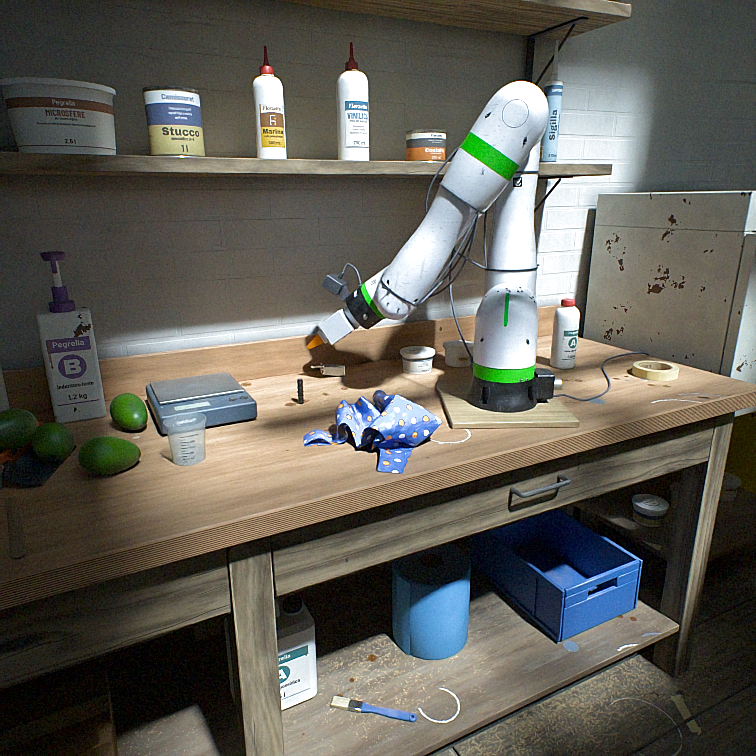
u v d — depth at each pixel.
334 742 1.317
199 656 1.563
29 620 0.830
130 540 0.839
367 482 0.997
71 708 1.234
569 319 1.579
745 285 1.560
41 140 1.072
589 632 1.634
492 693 1.439
